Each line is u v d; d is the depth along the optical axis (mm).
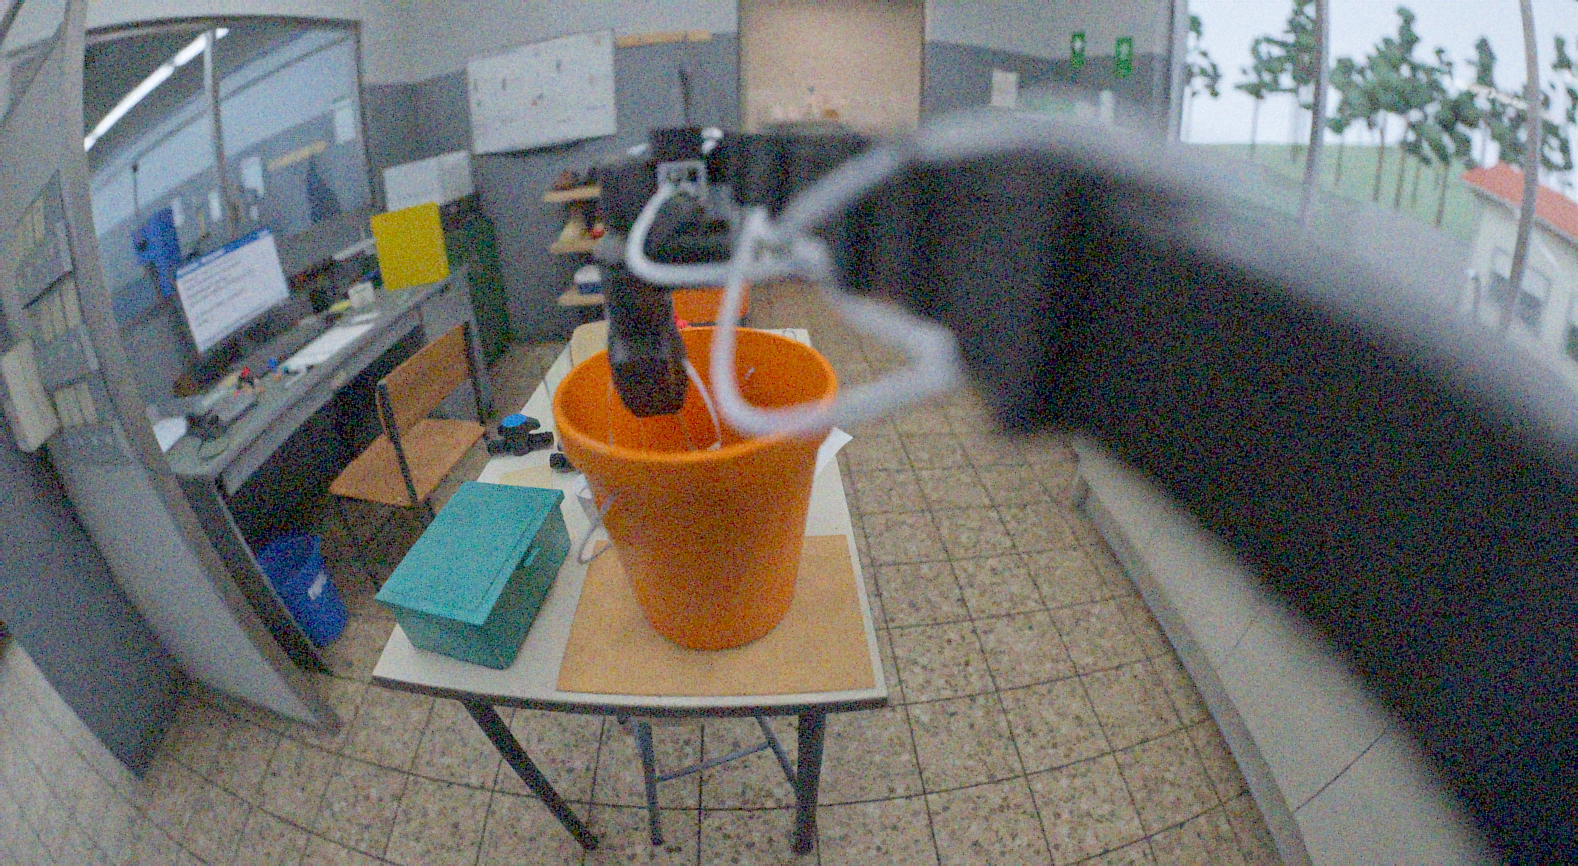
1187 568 1238
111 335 461
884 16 3678
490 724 638
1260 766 880
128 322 863
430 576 527
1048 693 1261
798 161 218
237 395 1035
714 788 1082
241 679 933
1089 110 2134
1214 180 52
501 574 541
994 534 1807
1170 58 1694
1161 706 1167
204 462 823
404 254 1843
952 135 107
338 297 1917
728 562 481
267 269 1397
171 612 802
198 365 1201
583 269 2938
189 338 1047
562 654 559
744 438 660
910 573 1667
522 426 869
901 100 4052
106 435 500
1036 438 106
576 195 2592
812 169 203
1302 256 59
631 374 393
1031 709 1226
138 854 408
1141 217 72
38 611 397
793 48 3805
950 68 2608
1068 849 891
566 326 3274
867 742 1185
